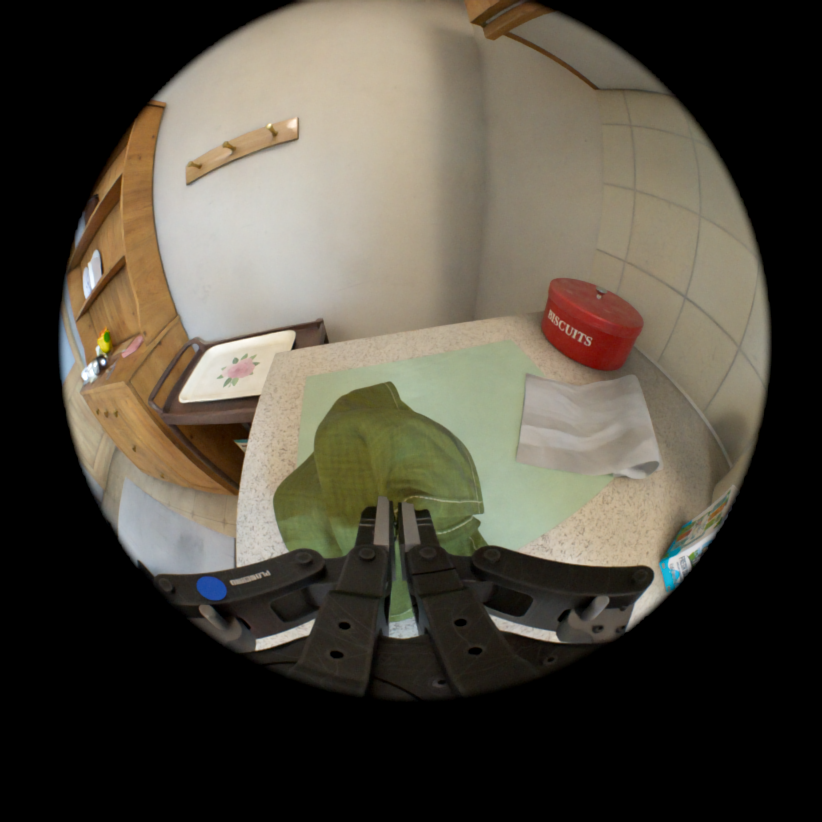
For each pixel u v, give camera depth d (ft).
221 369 1.811
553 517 0.375
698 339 0.458
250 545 0.291
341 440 0.339
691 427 0.387
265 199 1.732
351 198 2.037
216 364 1.877
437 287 2.912
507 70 0.920
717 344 0.312
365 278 2.597
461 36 0.767
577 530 0.322
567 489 0.430
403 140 1.778
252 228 1.853
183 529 0.273
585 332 0.793
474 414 0.690
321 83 1.083
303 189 1.823
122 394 0.793
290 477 0.417
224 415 1.294
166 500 1.557
